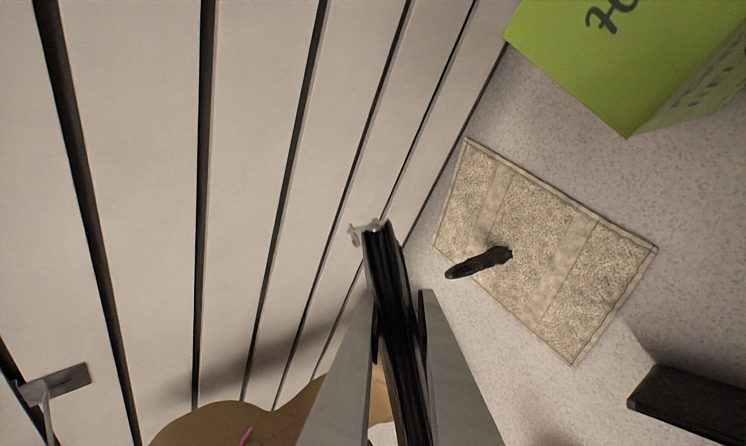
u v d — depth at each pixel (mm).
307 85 337
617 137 404
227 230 385
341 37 310
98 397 451
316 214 450
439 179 596
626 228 416
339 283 604
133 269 351
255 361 623
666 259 395
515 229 512
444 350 152
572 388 506
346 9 296
